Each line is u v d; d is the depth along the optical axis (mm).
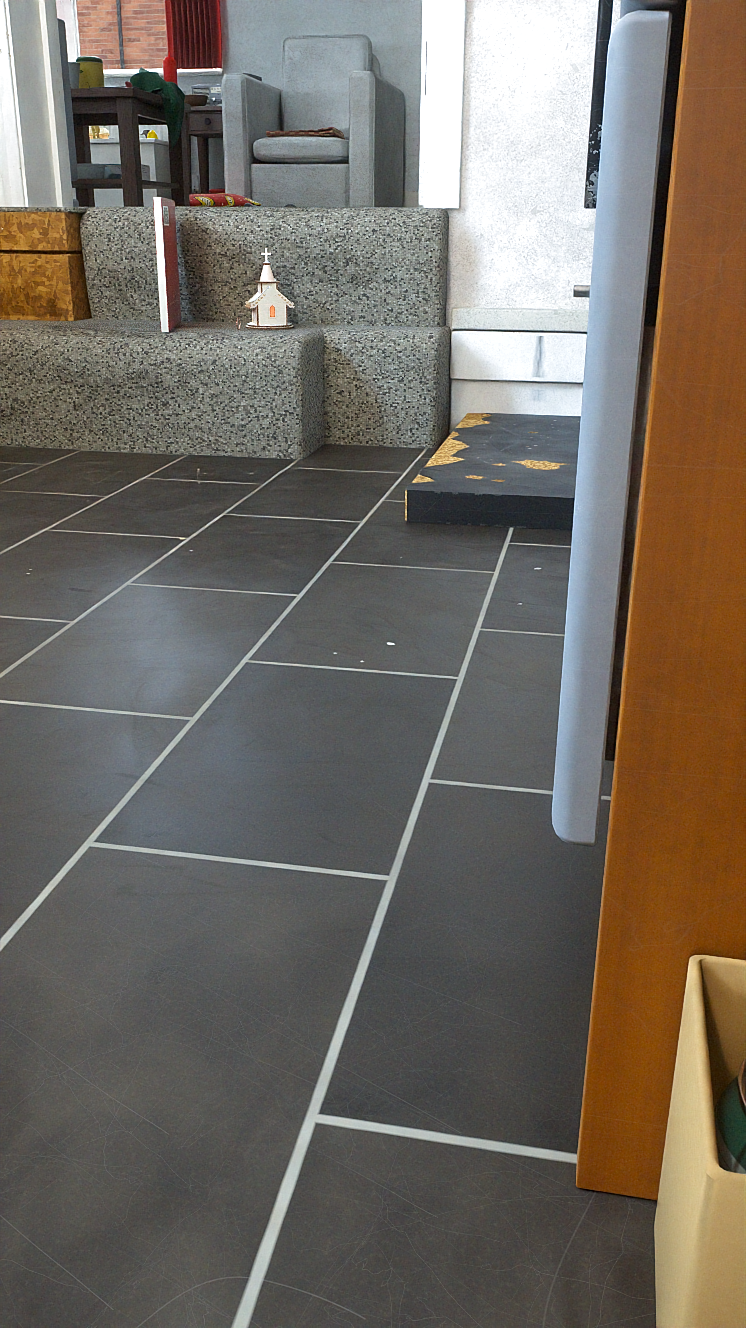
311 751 850
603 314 359
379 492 1690
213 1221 447
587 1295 417
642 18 328
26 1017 562
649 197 344
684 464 350
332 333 2008
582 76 1926
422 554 1368
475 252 2063
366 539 1433
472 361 2105
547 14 1904
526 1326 405
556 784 425
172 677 989
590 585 391
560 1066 531
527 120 1968
